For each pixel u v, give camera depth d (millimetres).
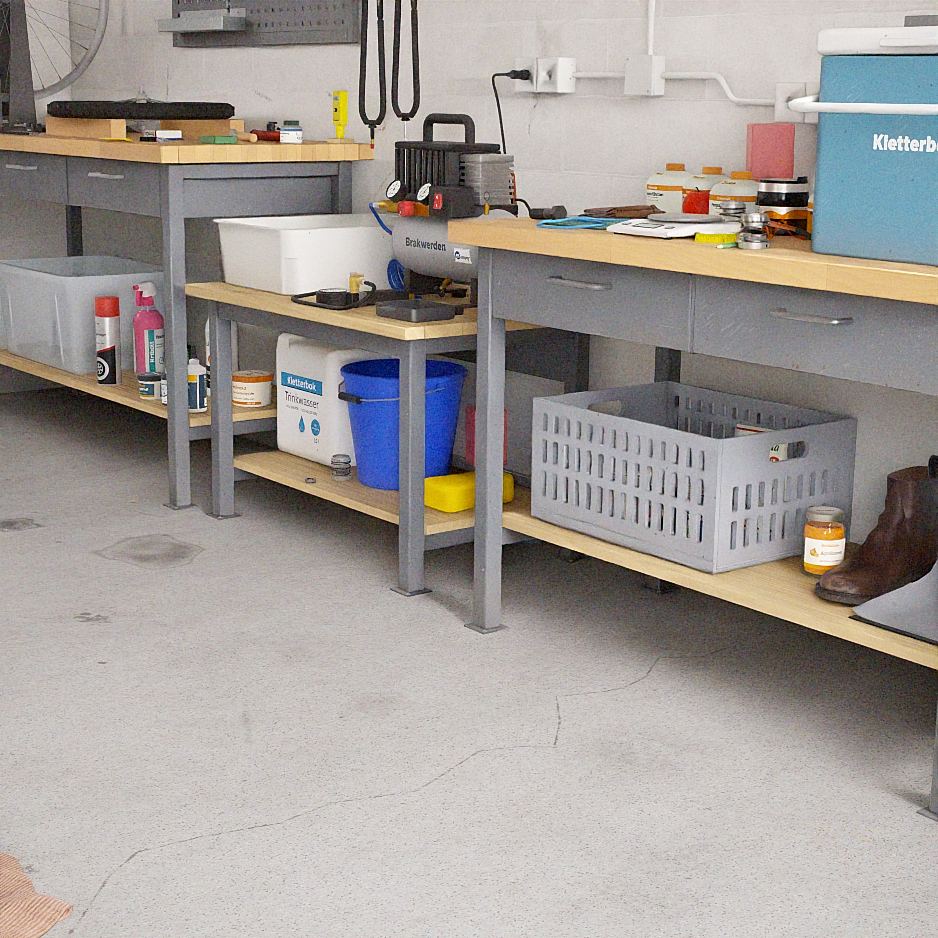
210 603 3429
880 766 2641
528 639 3231
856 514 3233
